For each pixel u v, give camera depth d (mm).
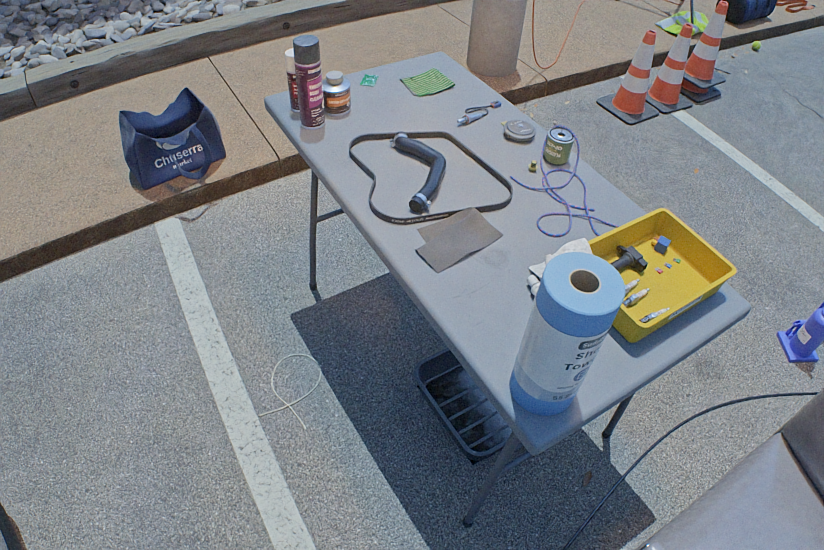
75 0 3279
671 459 1689
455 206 1276
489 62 2876
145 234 2225
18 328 1896
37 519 1469
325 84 1453
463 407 1782
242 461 1636
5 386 1740
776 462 1201
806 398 1842
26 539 1429
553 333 786
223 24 2978
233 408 1747
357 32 3228
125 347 1871
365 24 3305
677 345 1051
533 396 911
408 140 1372
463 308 1089
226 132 2528
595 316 735
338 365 1869
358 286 2091
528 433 927
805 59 3679
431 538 1518
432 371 1826
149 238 2211
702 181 2612
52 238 2068
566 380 856
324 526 1526
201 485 1579
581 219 1269
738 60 3543
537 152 1426
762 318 2072
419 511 1567
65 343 1867
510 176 1348
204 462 1626
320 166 1354
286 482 1603
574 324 753
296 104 1486
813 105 3227
